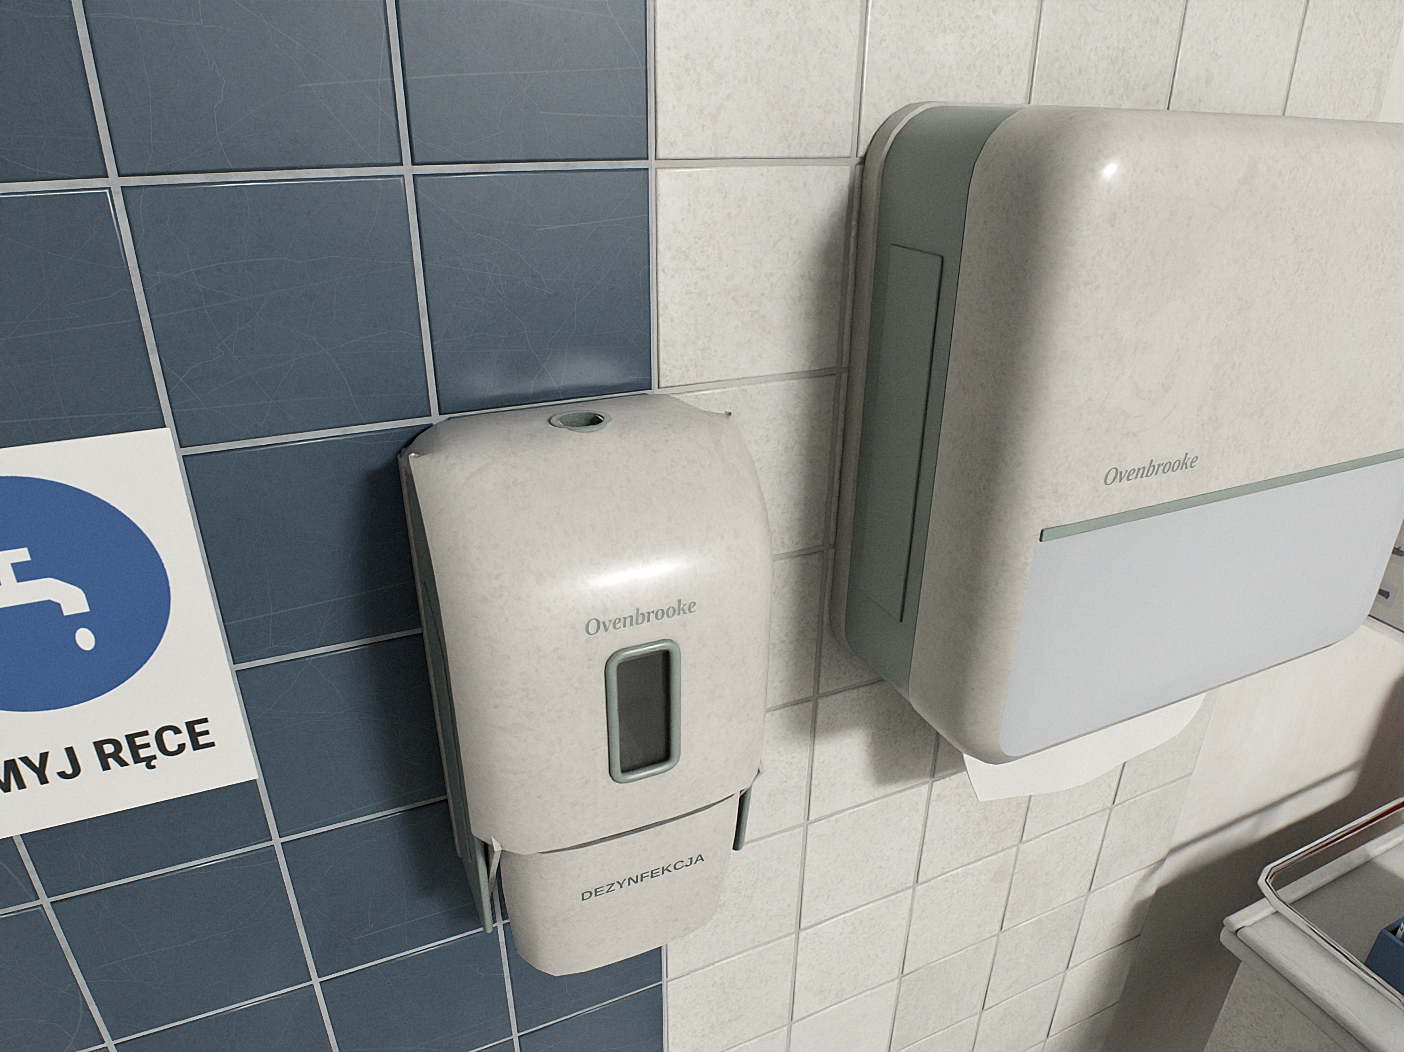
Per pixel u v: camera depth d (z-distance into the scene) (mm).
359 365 364
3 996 403
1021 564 387
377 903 472
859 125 415
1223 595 458
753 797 559
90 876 399
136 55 293
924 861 663
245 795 416
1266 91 510
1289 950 736
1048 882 752
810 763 571
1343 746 921
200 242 323
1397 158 386
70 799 381
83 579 349
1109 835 765
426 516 330
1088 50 449
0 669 349
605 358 407
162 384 337
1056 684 426
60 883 394
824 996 680
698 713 366
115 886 407
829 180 418
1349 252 395
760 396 448
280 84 314
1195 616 454
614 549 332
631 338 408
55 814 380
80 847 392
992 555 391
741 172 399
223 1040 465
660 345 416
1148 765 746
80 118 294
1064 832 731
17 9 275
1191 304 364
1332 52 520
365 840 453
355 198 339
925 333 402
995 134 354
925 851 659
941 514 415
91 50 289
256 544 374
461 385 384
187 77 302
